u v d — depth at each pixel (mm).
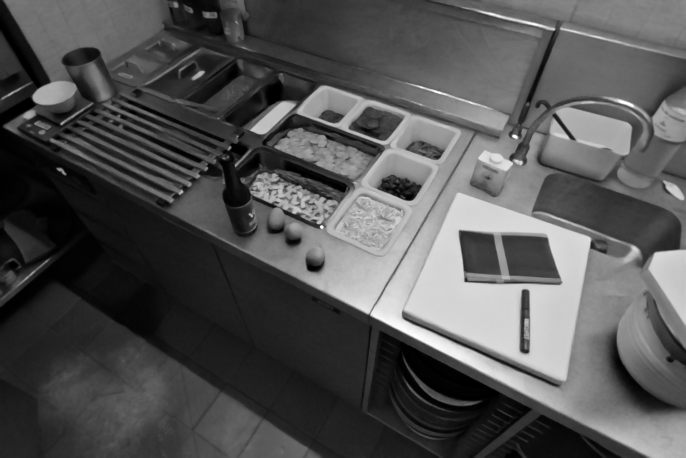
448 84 1280
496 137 1225
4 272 1635
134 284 1970
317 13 1342
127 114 1274
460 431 1292
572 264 916
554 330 820
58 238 1795
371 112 1295
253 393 1657
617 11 983
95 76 1287
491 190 1077
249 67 1503
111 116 1268
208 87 1423
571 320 833
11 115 1831
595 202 1142
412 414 1289
